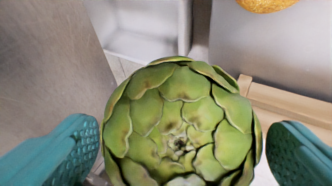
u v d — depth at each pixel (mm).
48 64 151
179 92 78
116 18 899
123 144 79
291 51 228
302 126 79
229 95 86
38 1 131
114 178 85
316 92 248
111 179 88
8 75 129
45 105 159
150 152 74
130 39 902
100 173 2519
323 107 234
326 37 200
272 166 90
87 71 188
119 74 1714
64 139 71
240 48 259
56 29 148
